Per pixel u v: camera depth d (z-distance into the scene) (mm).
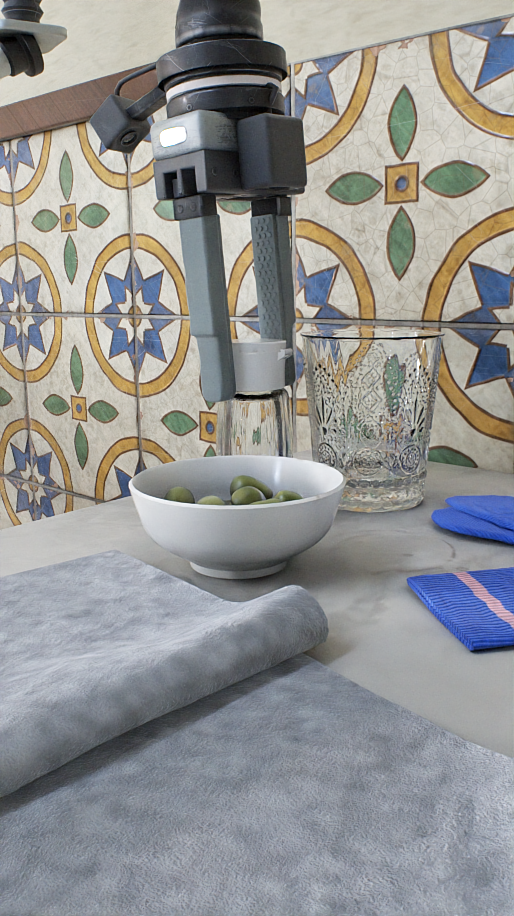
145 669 241
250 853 183
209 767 217
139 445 825
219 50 397
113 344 825
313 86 616
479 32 524
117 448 850
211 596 340
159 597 340
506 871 173
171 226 742
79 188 820
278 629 273
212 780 211
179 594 343
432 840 186
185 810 199
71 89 784
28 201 881
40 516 970
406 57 561
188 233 425
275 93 412
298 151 421
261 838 188
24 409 954
